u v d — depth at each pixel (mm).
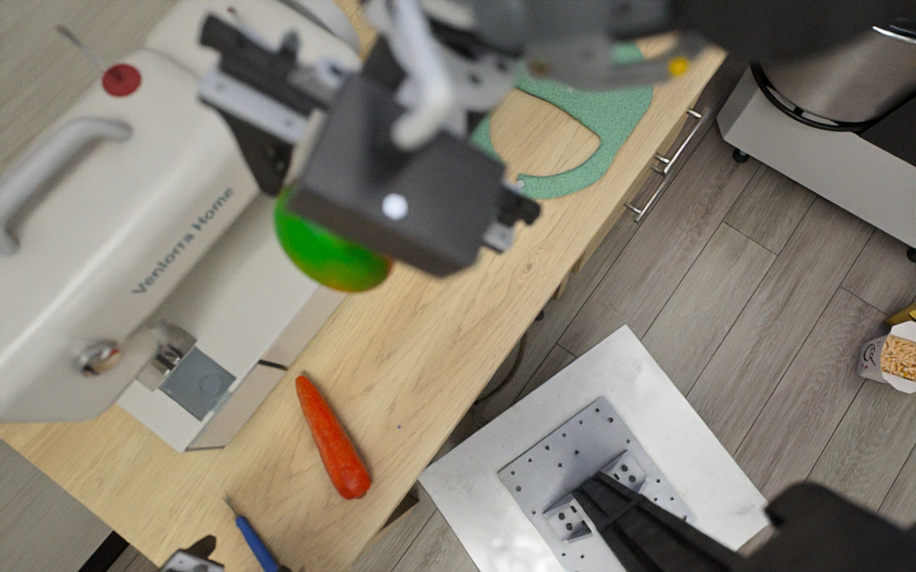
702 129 1505
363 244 193
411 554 1285
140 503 598
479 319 636
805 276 1412
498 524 850
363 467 576
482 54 217
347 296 644
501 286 643
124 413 619
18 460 851
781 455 1319
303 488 599
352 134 169
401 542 1291
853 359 1365
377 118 174
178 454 608
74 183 368
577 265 1018
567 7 149
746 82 1272
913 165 1159
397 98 179
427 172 181
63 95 586
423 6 180
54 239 360
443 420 612
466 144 190
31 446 613
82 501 600
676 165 1484
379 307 640
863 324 1384
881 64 965
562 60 173
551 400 889
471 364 625
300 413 616
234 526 591
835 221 1443
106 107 380
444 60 198
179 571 438
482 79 207
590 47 167
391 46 197
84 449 611
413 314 638
